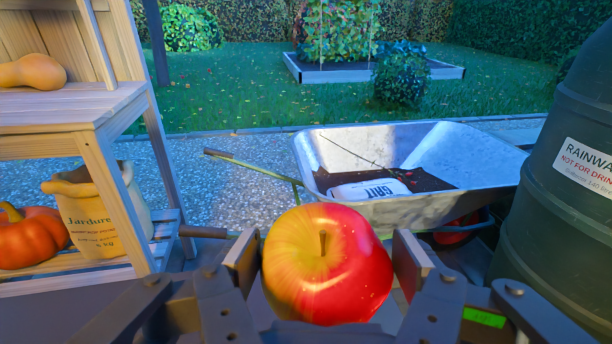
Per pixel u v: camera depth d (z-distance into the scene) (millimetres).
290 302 118
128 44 860
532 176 654
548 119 637
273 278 125
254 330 67
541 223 619
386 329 310
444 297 84
